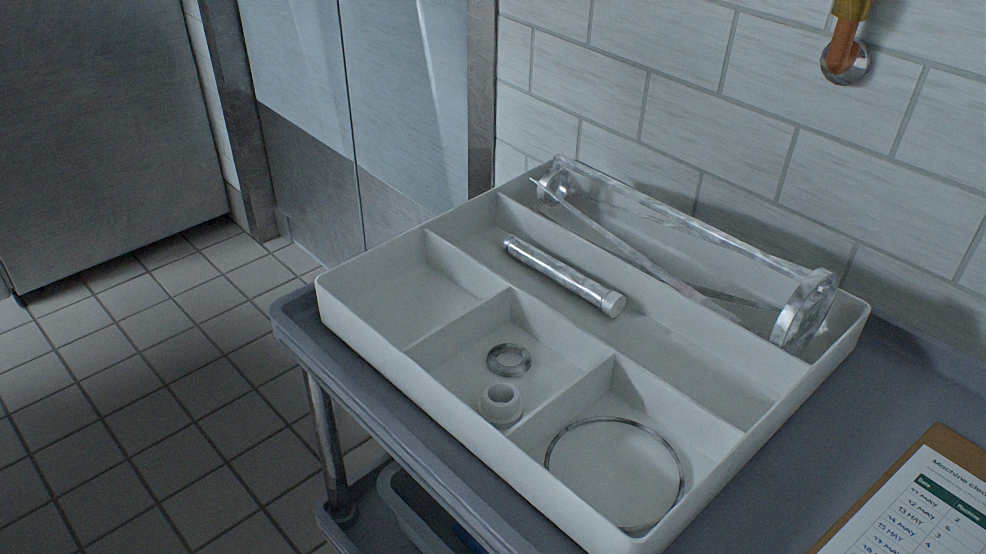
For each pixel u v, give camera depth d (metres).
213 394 1.777
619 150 1.019
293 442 1.667
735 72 0.838
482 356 0.717
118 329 1.953
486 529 0.550
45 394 1.771
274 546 1.464
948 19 0.661
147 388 1.790
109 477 1.587
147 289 2.085
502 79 1.136
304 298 0.758
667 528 0.529
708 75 0.866
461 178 1.444
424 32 1.338
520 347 0.716
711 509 0.589
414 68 1.407
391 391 0.684
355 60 1.551
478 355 0.718
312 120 1.813
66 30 1.778
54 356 1.872
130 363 1.856
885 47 0.711
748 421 0.657
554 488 0.548
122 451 1.643
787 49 0.782
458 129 1.384
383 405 0.670
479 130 1.222
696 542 0.565
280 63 1.812
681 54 0.881
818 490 0.604
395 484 0.914
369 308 0.771
